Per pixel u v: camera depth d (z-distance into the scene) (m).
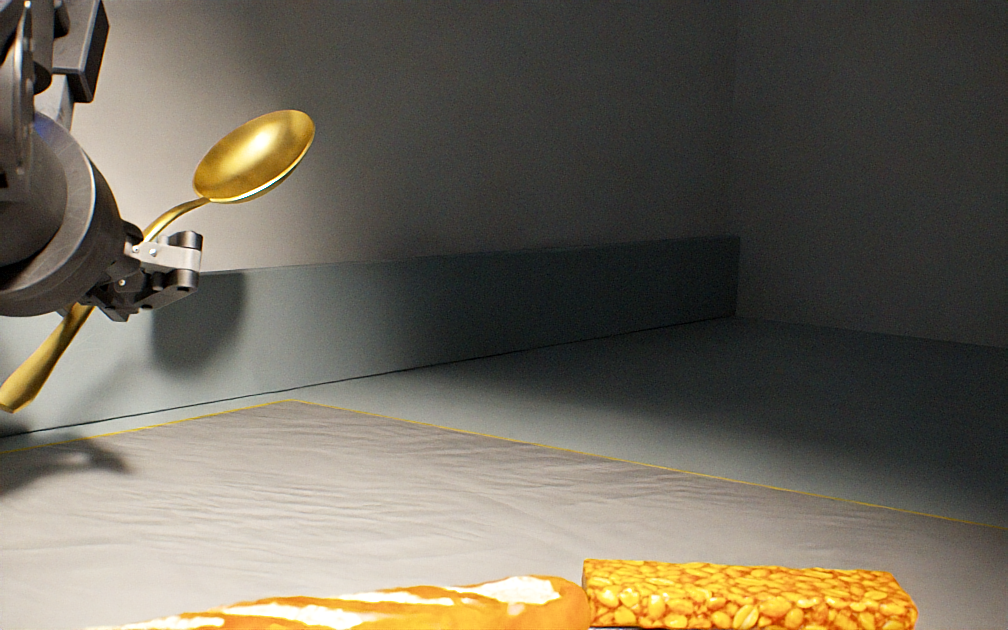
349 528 0.681
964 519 0.754
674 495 0.771
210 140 0.961
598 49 1.322
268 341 0.995
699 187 1.502
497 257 1.197
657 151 1.426
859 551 0.683
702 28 1.471
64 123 0.634
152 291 0.686
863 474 0.844
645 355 1.251
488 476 0.793
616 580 0.570
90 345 0.875
